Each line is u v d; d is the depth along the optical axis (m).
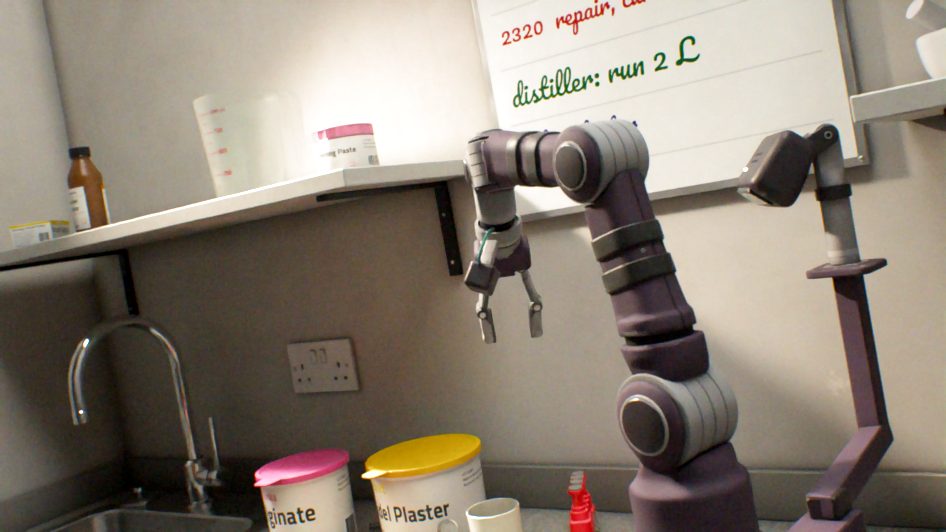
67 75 1.747
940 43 0.787
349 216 1.368
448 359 1.291
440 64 1.239
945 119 0.896
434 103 1.252
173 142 1.587
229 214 1.130
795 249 0.995
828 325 0.984
